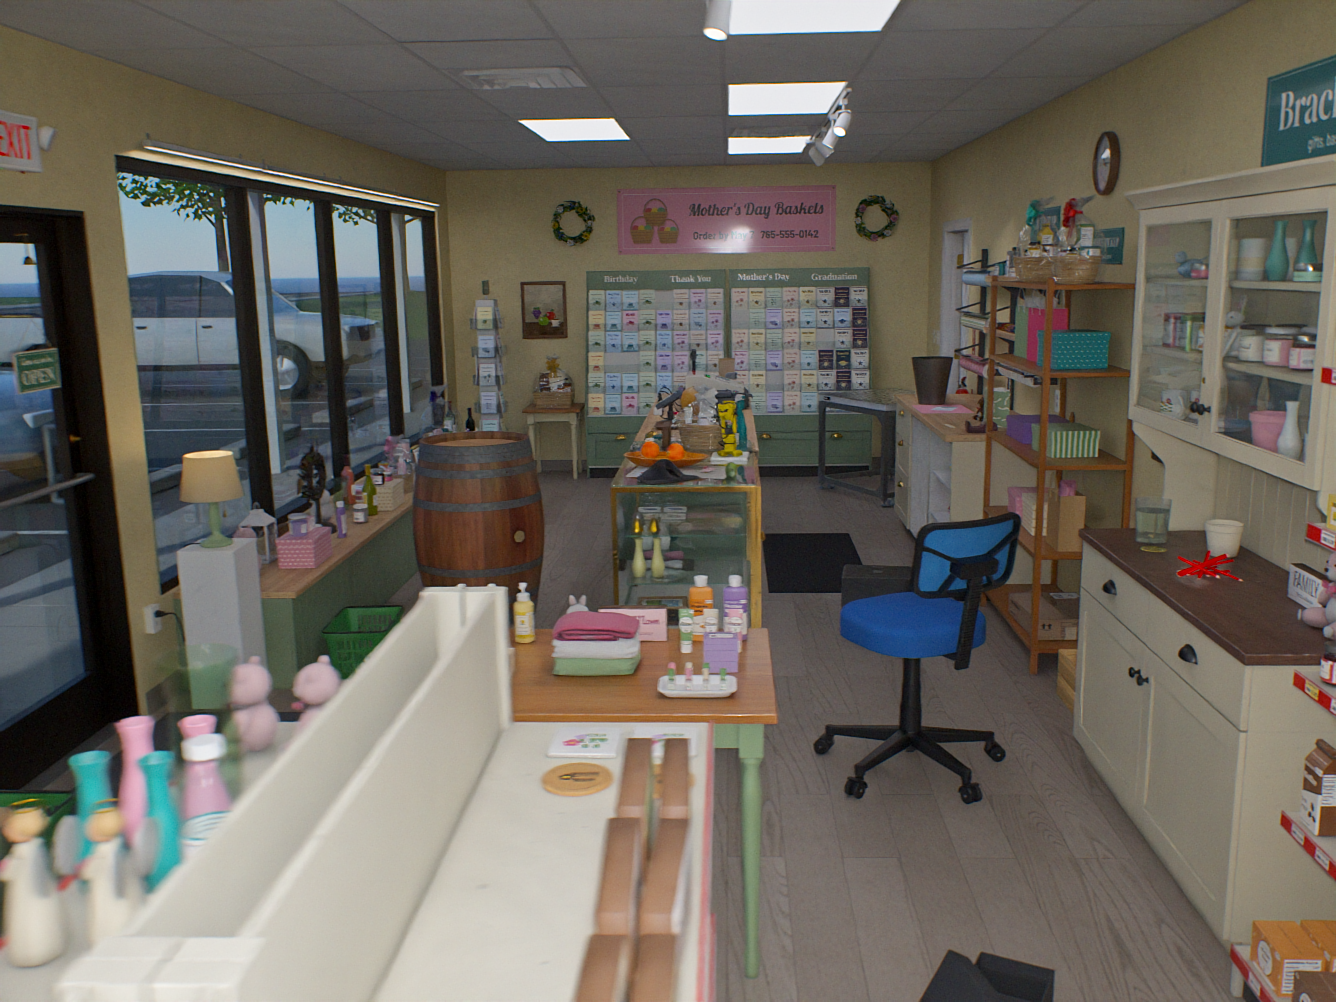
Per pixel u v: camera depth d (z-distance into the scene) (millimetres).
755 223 10327
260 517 5695
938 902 3456
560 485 10114
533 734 1816
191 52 4592
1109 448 5461
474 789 1637
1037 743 4578
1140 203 4015
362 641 5348
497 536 6024
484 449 5979
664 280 10404
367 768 1170
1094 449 5348
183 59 4741
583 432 10763
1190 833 3328
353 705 1405
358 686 1424
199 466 4853
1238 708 2988
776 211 10303
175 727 4851
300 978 974
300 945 974
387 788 1224
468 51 4663
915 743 4289
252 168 6030
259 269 10567
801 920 3373
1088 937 3266
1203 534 4182
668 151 8933
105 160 4697
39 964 1226
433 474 6020
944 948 3224
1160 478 4817
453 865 1422
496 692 1795
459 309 10589
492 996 1166
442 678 1460
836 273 10331
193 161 5471
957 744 4580
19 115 4044
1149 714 3625
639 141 8172
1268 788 3005
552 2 3823
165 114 5201
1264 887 3059
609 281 10425
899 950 3218
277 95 5759
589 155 9152
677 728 1813
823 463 9693
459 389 10732
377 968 1185
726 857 3737
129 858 1452
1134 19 4242
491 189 10371
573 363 10643
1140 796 3710
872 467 10711
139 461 4951
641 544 4913
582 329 10579
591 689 3092
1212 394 3455
